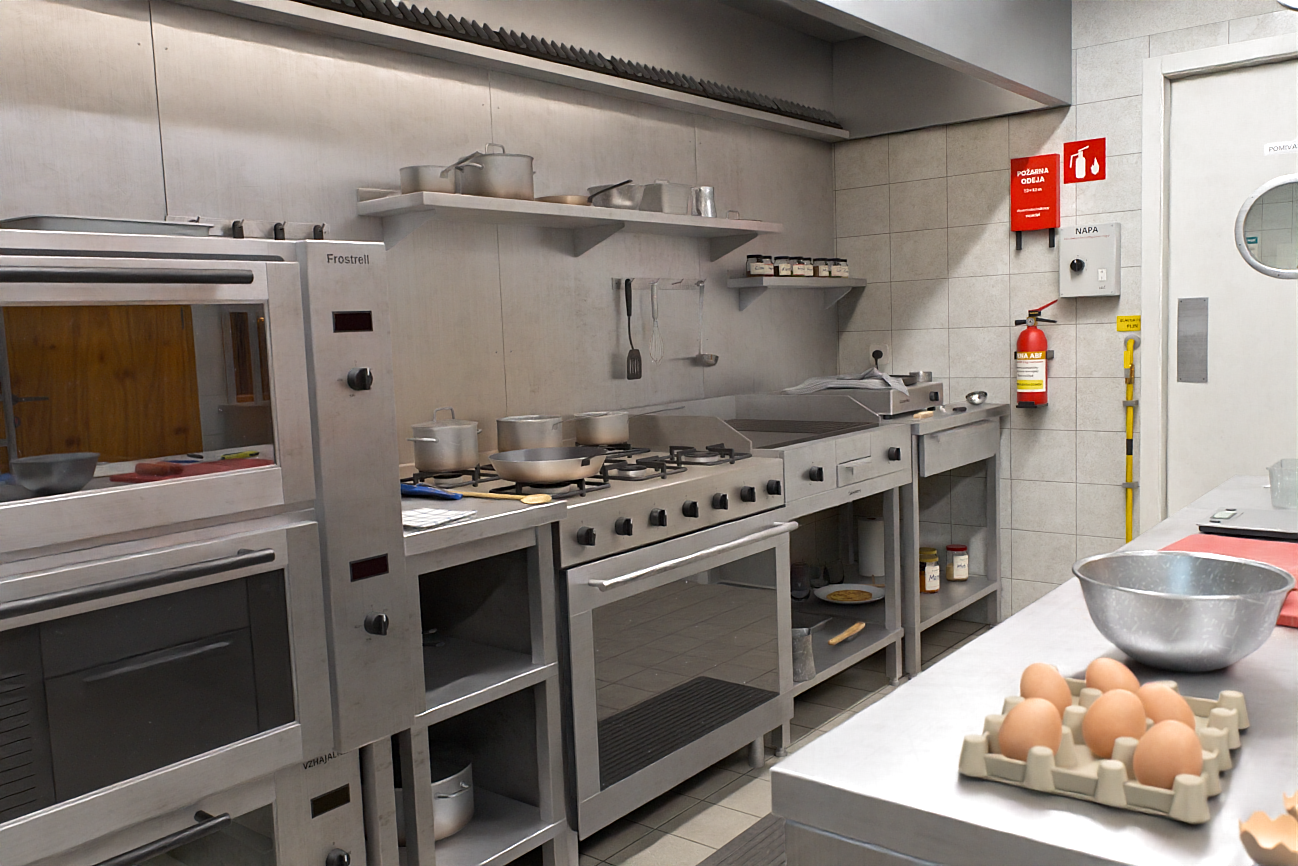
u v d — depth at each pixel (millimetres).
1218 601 992
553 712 2324
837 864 841
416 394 2926
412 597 2017
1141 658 1063
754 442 3233
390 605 1922
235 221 2467
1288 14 3535
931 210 4367
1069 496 4141
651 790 2567
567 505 2351
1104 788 776
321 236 2638
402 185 2725
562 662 2377
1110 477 4039
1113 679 928
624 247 3578
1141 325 3902
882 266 4527
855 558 4751
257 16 2490
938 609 3911
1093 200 3974
